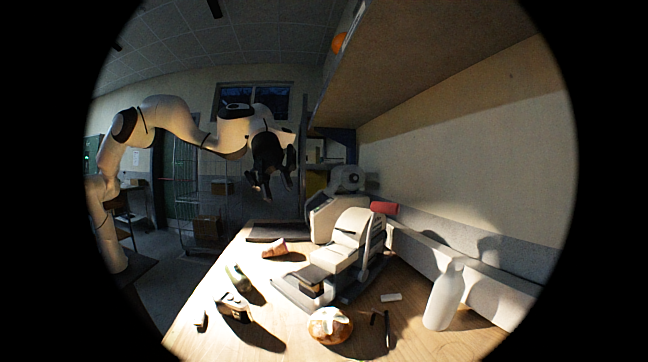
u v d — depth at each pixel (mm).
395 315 283
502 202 256
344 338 211
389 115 779
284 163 2599
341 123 1018
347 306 335
